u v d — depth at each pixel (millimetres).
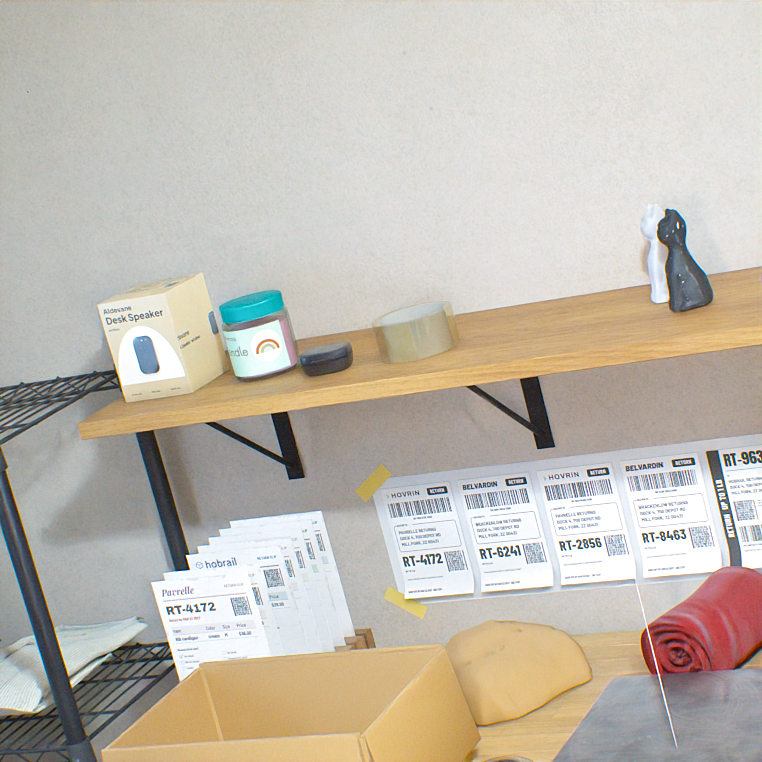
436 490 2797
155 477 2926
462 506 2789
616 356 2324
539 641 2597
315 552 2779
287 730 2553
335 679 2502
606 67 2528
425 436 2781
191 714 2547
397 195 2690
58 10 2805
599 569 2732
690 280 2390
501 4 2557
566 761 2293
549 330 2478
